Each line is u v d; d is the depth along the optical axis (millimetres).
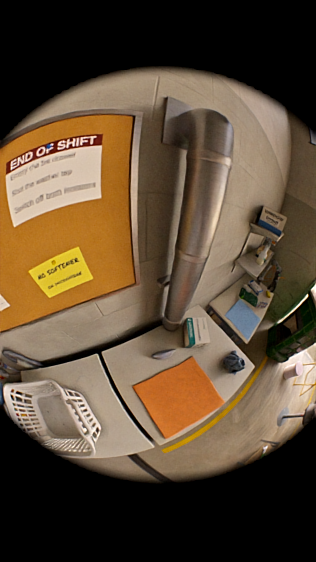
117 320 487
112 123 75
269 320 1842
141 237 309
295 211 939
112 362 454
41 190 95
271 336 1393
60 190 121
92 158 115
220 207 213
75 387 295
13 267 119
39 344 281
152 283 459
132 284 378
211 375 424
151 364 474
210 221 229
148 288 465
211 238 264
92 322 403
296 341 777
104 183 162
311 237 811
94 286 297
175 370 451
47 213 130
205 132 99
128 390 357
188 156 158
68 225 172
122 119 75
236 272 1175
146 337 584
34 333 244
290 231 1182
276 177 492
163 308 657
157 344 559
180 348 547
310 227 770
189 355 517
